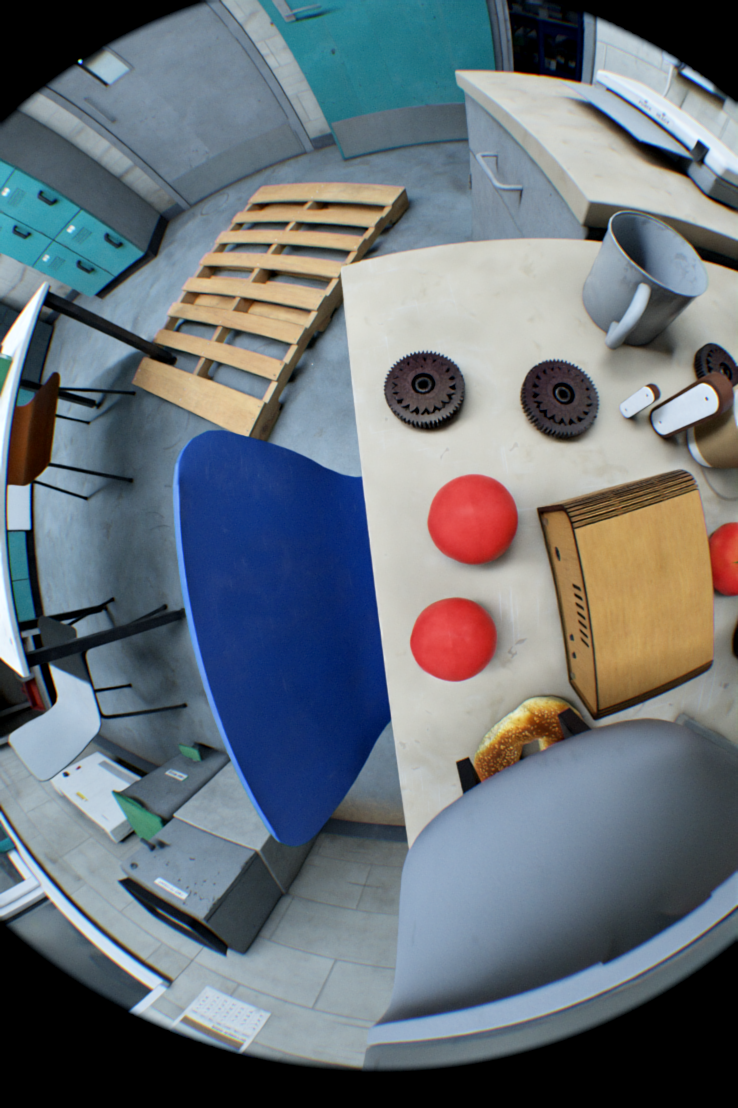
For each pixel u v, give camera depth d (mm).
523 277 221
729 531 156
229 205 1196
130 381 1292
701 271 113
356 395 253
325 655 374
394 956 359
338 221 925
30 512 1613
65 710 817
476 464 233
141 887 356
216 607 245
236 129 793
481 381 232
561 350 216
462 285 233
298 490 376
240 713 238
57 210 568
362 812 1025
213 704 219
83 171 523
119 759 1259
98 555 1341
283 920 493
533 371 208
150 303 1289
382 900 605
